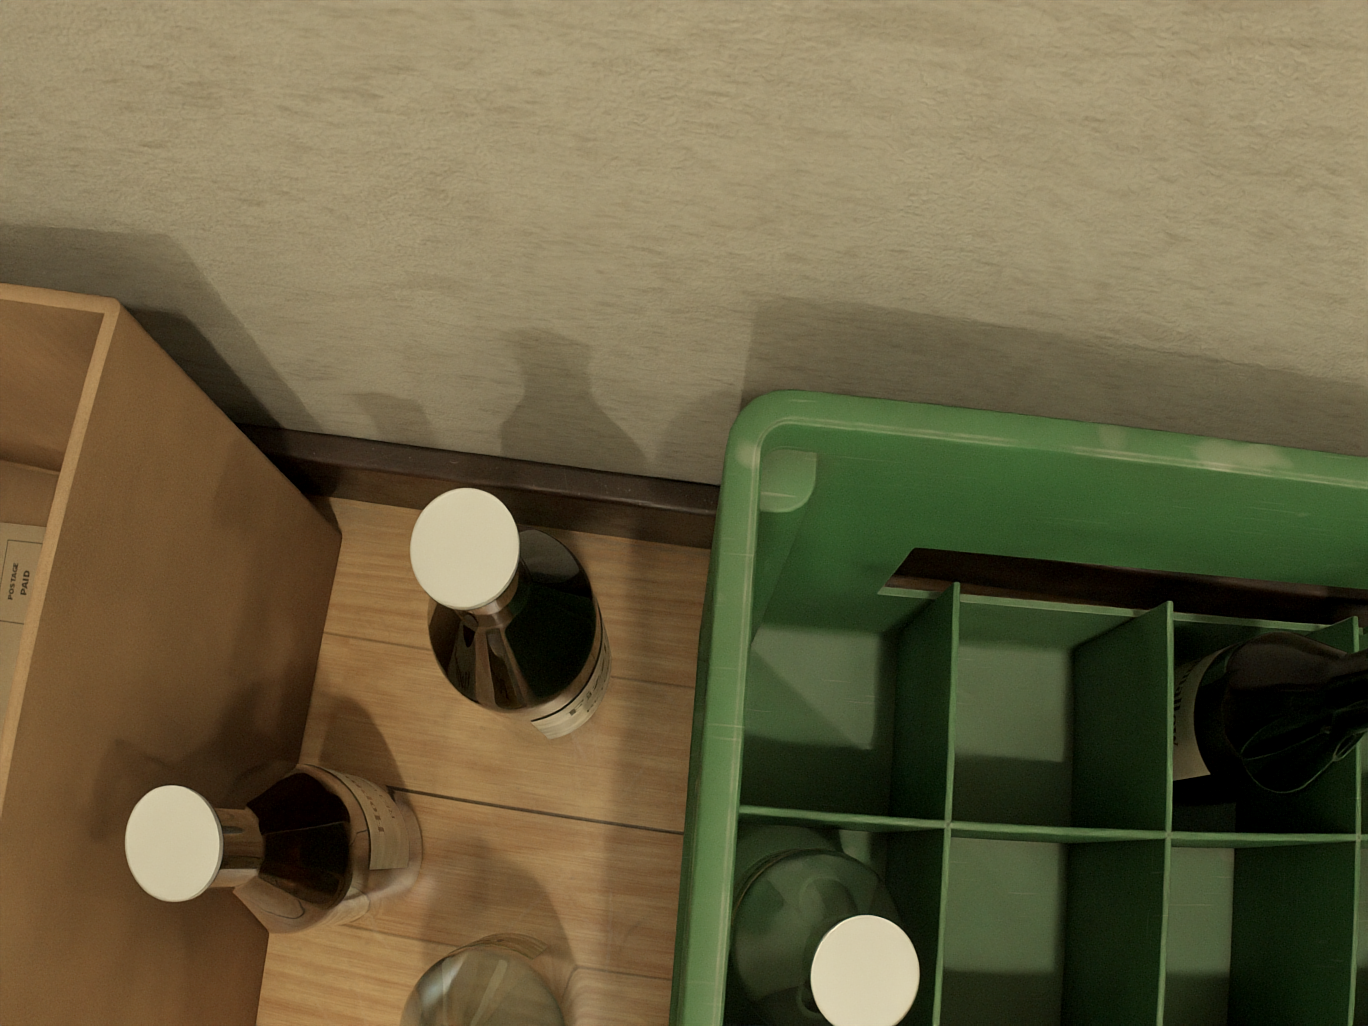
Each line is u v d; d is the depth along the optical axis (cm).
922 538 38.6
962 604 47.4
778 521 32.1
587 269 33.6
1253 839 41.3
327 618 55.7
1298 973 44.1
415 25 23.6
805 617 52.8
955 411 30.1
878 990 30.9
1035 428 30.0
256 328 40.9
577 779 54.0
